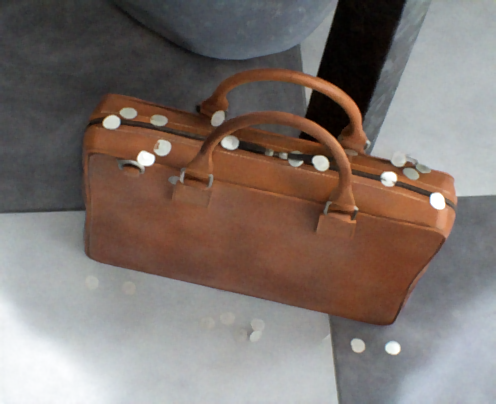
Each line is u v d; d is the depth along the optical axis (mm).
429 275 1710
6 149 1725
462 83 1836
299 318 1667
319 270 1559
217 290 1672
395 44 1333
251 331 1654
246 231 1506
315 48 1836
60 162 1725
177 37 1775
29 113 1750
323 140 1308
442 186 1438
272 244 1521
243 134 1433
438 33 1867
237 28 1730
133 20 1826
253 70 1330
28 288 1648
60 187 1710
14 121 1743
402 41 1352
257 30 1737
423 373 1653
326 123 1517
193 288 1670
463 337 1678
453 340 1675
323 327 1665
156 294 1662
